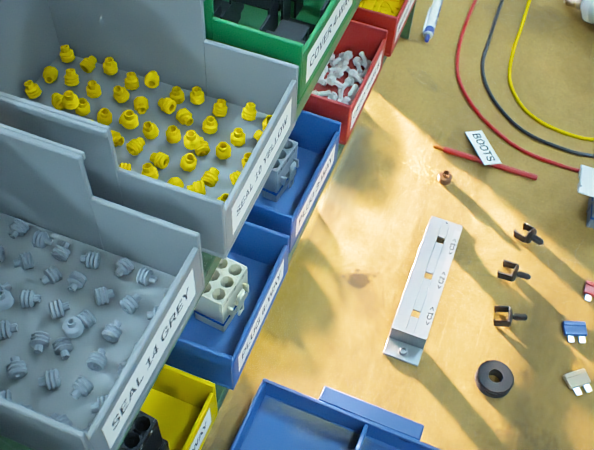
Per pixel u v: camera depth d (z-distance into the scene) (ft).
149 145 1.459
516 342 2.128
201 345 1.644
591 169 2.330
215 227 1.260
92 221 1.252
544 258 2.299
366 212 2.375
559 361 2.098
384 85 2.711
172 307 1.160
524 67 2.794
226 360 1.636
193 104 1.527
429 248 2.232
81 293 1.263
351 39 2.343
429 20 2.883
